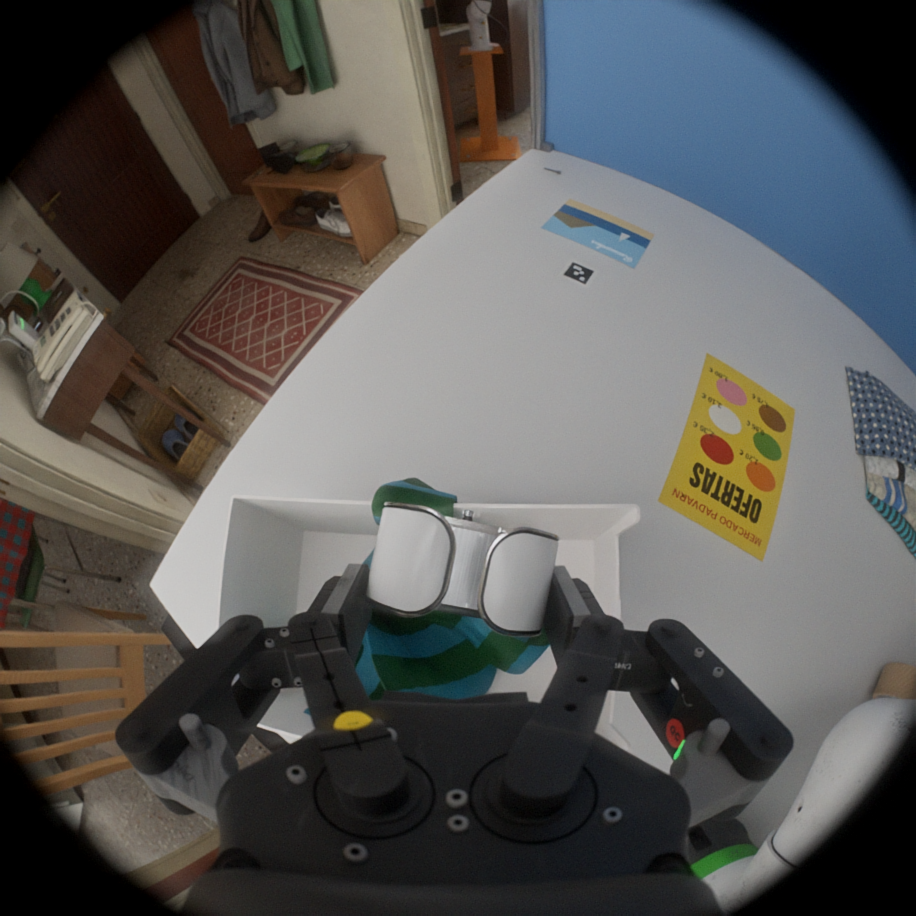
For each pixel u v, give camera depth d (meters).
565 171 0.573
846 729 0.127
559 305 0.463
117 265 1.748
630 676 0.092
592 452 0.397
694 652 0.080
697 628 0.323
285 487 0.420
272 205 1.597
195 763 0.051
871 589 0.286
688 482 0.372
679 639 0.087
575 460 0.396
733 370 0.409
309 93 1.062
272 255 1.775
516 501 0.389
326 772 0.052
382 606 0.118
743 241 0.488
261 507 0.301
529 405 0.421
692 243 0.489
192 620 0.377
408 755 0.059
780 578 0.322
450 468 0.407
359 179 1.284
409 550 0.119
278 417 0.452
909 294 0.284
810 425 0.373
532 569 0.120
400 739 0.063
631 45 0.311
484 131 1.781
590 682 0.070
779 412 0.383
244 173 1.873
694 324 0.437
